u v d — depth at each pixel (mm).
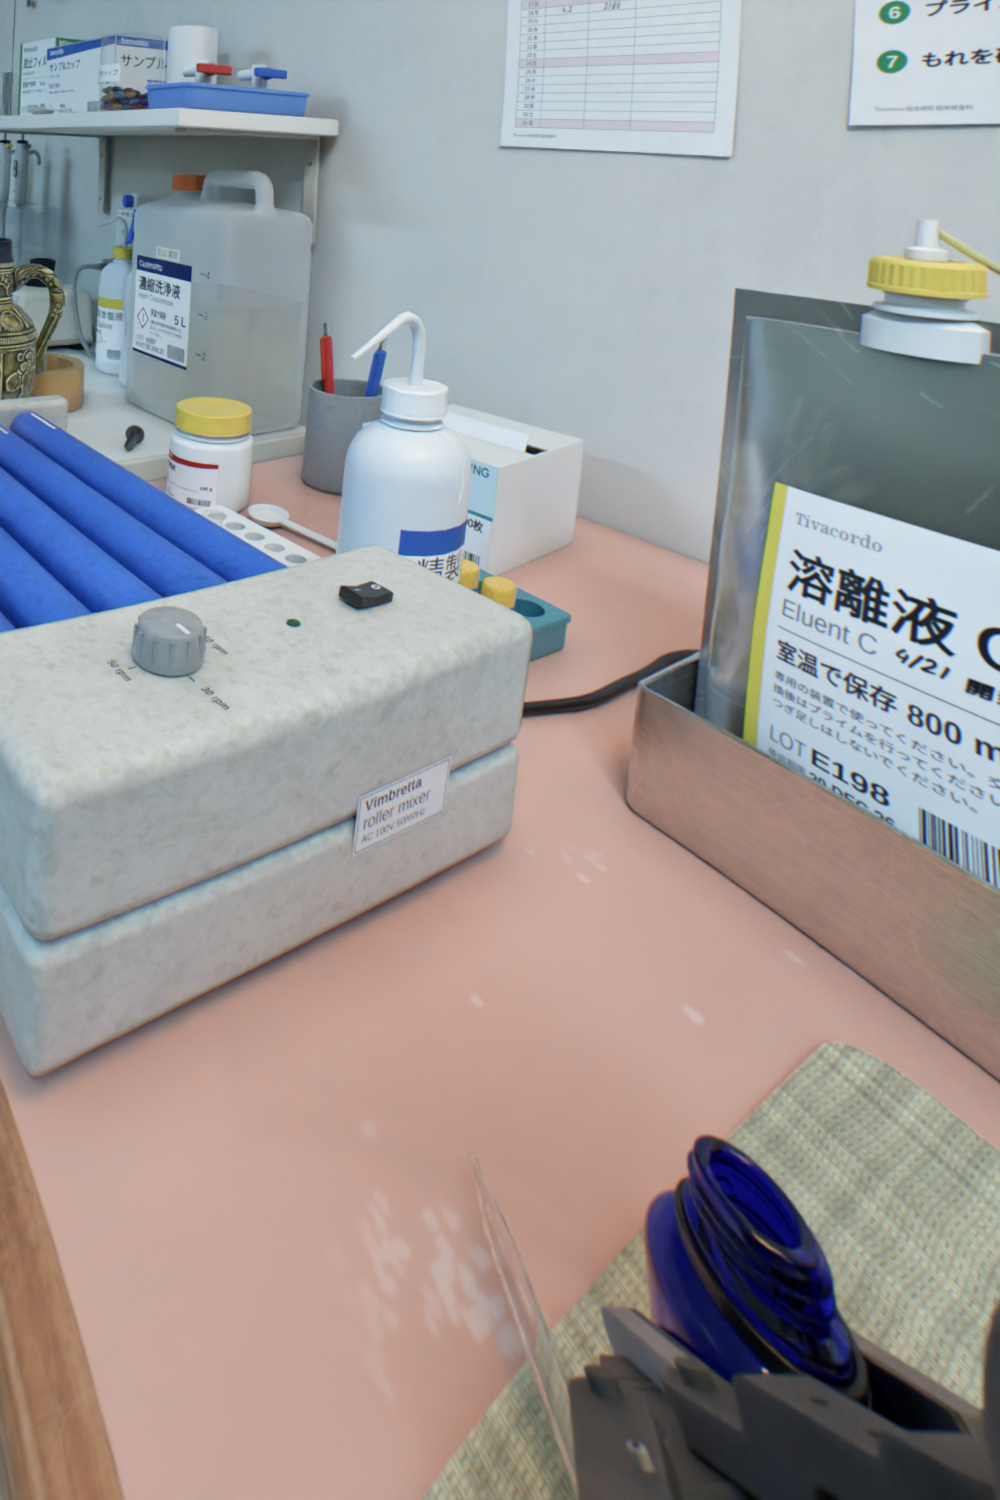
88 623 332
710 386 602
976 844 278
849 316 329
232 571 434
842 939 293
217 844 260
